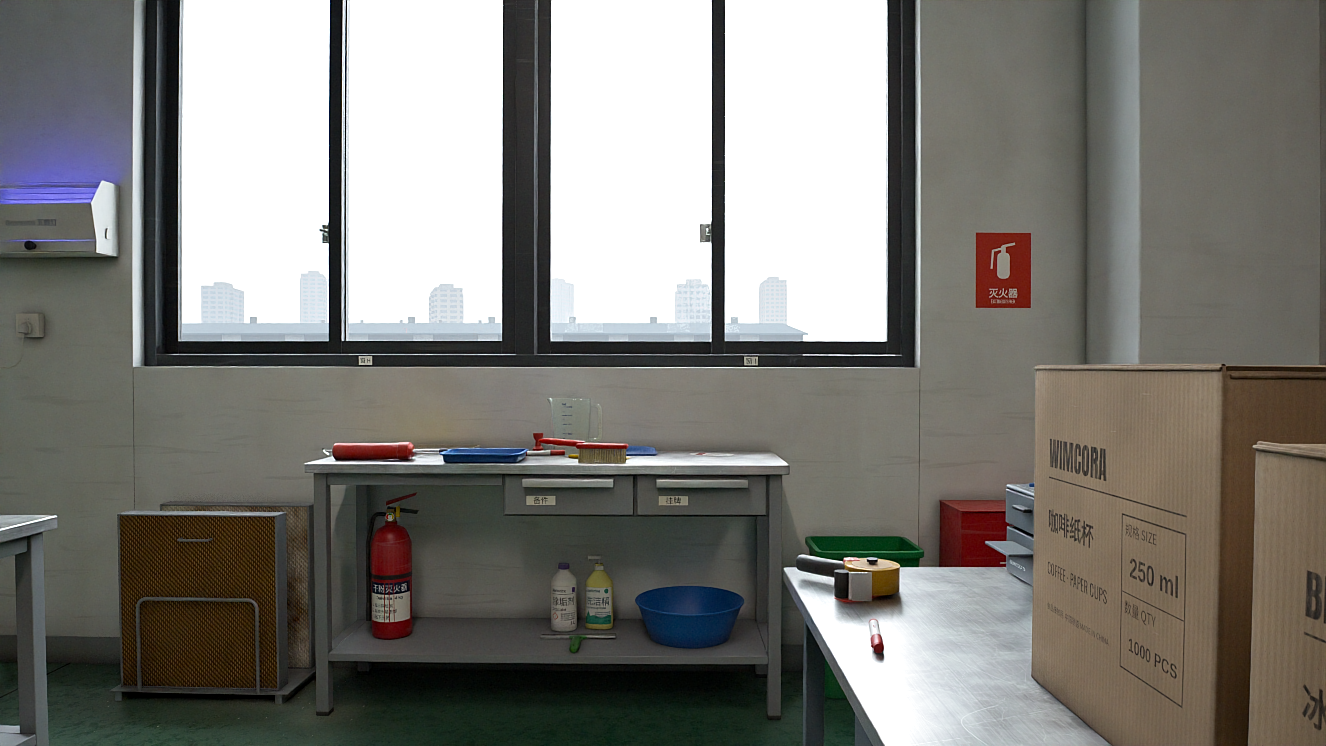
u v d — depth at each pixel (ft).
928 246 10.210
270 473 10.310
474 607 10.316
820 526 10.270
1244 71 8.967
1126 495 3.154
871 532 10.267
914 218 10.435
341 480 8.890
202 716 8.835
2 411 10.323
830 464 10.258
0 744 5.999
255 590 9.282
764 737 8.439
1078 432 3.534
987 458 10.243
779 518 8.836
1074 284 10.203
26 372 10.314
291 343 10.715
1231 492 2.604
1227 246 8.997
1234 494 2.604
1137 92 9.016
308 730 8.534
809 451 10.257
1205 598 2.674
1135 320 9.090
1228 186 8.987
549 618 10.206
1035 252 10.201
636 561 10.293
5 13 10.249
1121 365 3.203
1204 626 2.677
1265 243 8.993
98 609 10.351
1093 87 9.972
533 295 10.483
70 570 10.347
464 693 9.568
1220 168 8.985
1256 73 8.966
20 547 6.104
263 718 8.812
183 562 9.283
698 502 8.840
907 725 3.466
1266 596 2.088
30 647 6.188
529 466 8.781
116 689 9.239
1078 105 10.171
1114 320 9.529
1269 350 9.010
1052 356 10.219
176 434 10.311
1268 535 2.084
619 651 9.019
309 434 10.299
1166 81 8.975
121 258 10.284
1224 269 9.001
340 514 10.311
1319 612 1.907
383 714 8.959
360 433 10.294
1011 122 10.180
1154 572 2.965
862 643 4.516
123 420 10.313
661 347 10.681
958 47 10.171
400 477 8.885
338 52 10.505
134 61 10.263
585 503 8.849
